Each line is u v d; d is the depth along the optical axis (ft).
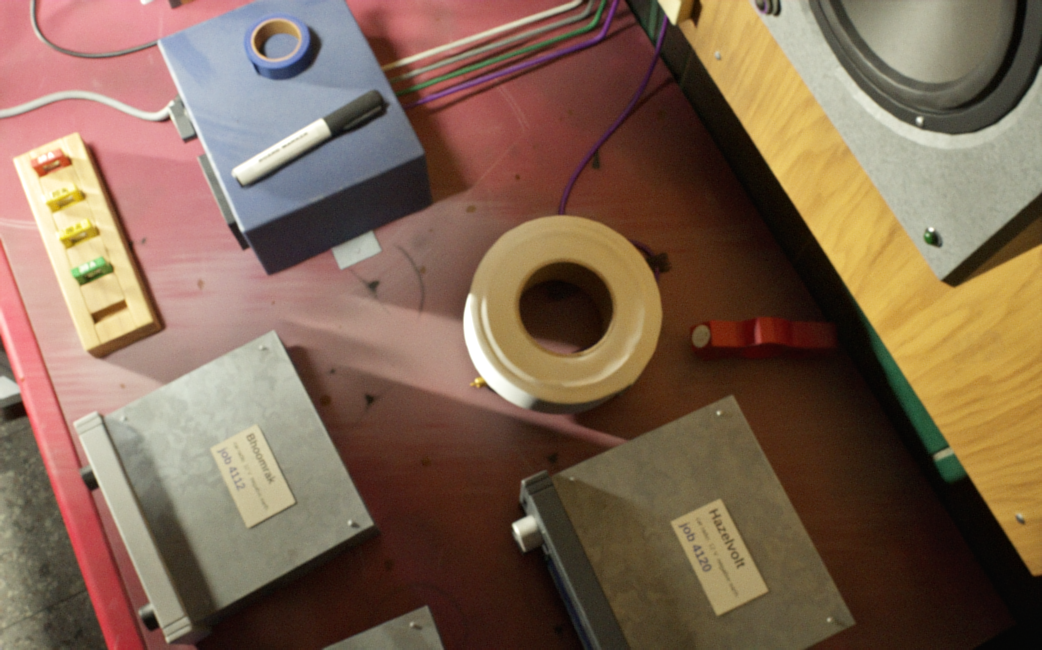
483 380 2.748
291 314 2.846
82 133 3.035
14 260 2.900
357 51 2.764
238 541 2.480
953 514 2.658
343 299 2.860
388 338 2.822
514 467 2.704
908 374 2.425
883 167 1.723
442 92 2.979
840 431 2.736
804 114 2.351
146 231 2.929
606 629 2.236
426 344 2.817
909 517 2.660
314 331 2.829
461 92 3.079
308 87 2.727
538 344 2.602
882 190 1.757
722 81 2.668
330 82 2.732
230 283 2.876
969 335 2.115
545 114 3.054
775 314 2.845
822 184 2.414
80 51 3.129
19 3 3.187
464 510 2.667
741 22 2.438
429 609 2.464
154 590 2.423
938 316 2.194
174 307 2.853
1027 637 2.571
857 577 2.610
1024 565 2.436
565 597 2.462
